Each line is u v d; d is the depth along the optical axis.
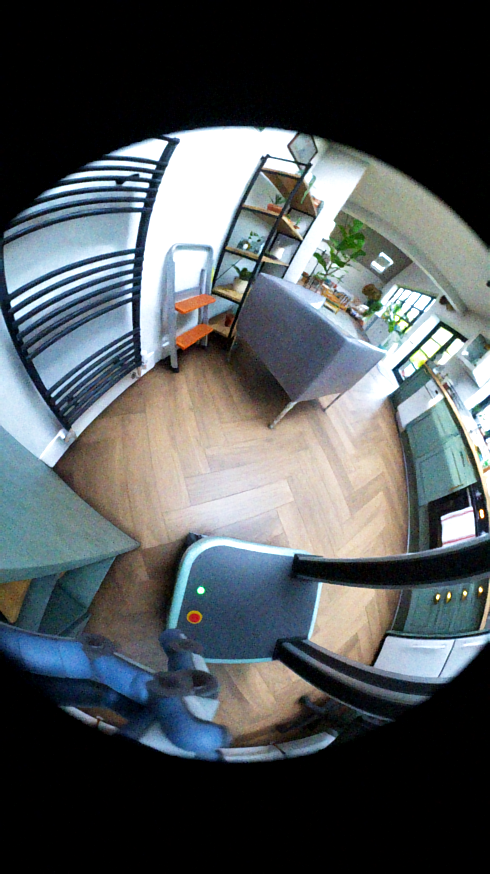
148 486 0.788
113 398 0.905
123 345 0.646
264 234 0.974
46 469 0.509
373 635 0.659
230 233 0.675
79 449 0.731
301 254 1.193
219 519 0.828
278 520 0.917
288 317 0.749
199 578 0.471
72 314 0.330
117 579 0.550
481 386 0.955
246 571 0.524
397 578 0.231
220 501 0.871
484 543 0.085
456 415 1.053
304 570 0.520
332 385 0.934
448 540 0.690
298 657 0.303
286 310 0.742
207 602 0.439
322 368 0.717
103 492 0.698
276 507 0.948
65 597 0.303
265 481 1.000
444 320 1.788
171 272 0.615
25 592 0.114
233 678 0.423
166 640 0.064
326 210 0.666
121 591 0.529
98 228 0.196
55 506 0.284
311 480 1.107
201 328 1.134
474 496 0.632
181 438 0.955
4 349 0.199
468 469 0.797
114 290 0.478
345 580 0.355
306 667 0.253
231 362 1.384
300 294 0.905
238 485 0.939
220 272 1.015
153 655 0.409
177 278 0.737
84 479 0.685
